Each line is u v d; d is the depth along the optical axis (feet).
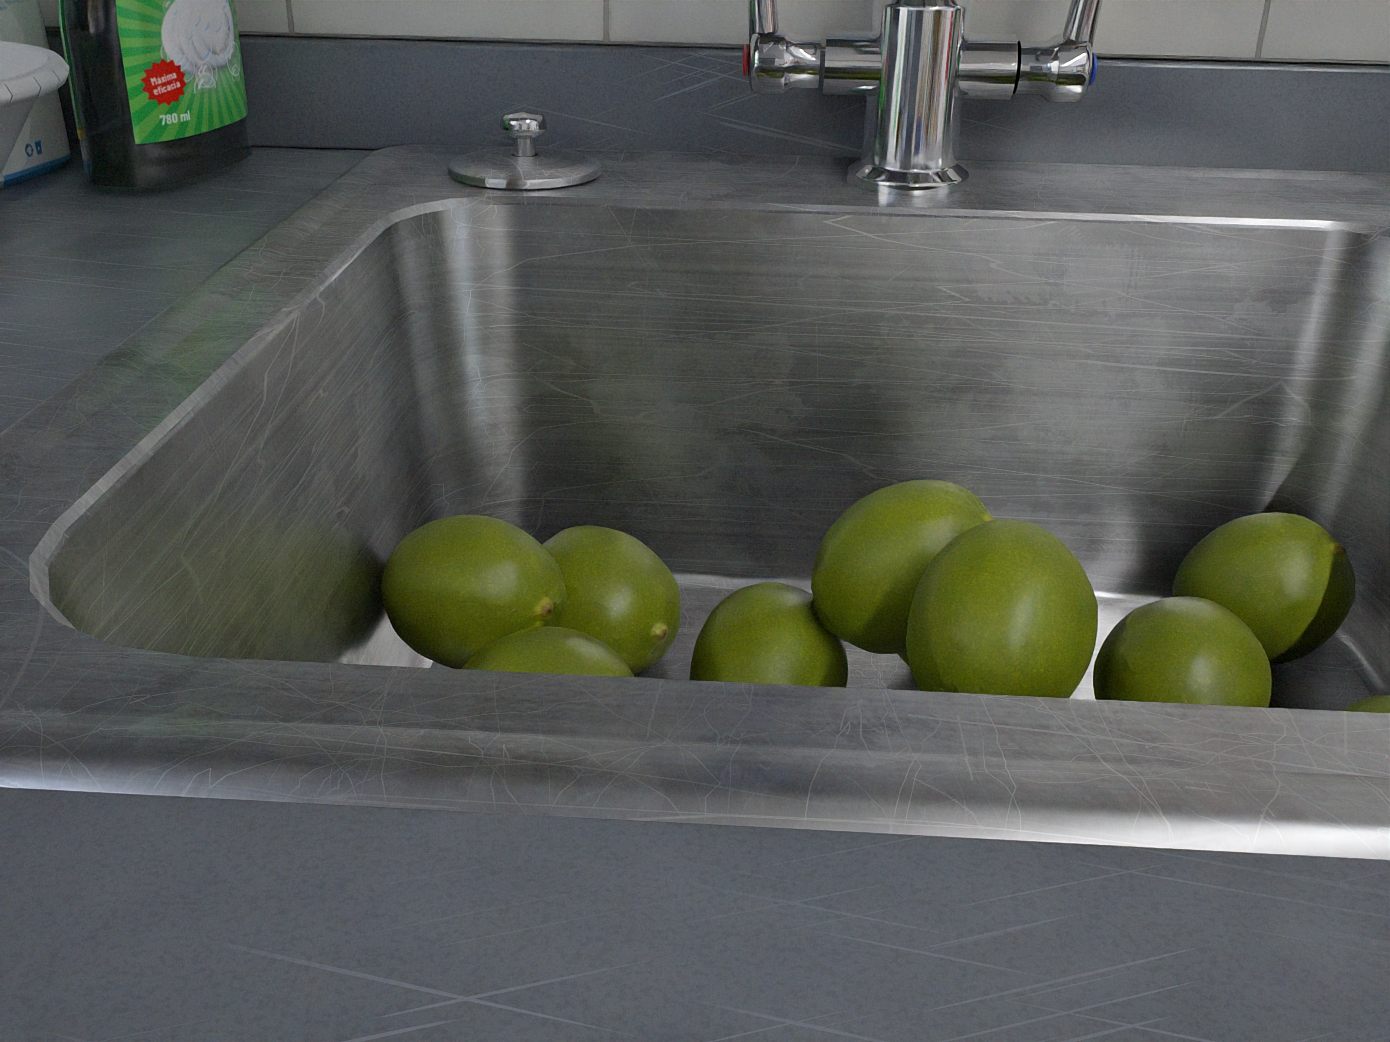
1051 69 1.889
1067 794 0.703
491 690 0.789
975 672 1.344
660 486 2.033
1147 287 1.882
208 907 0.636
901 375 1.948
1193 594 1.838
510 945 0.618
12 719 0.747
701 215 1.880
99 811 0.697
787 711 0.775
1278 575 1.768
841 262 1.893
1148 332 1.905
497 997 0.590
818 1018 0.583
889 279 1.898
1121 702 0.790
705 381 1.969
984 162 2.120
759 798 0.699
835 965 0.610
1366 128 2.076
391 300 1.781
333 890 0.648
